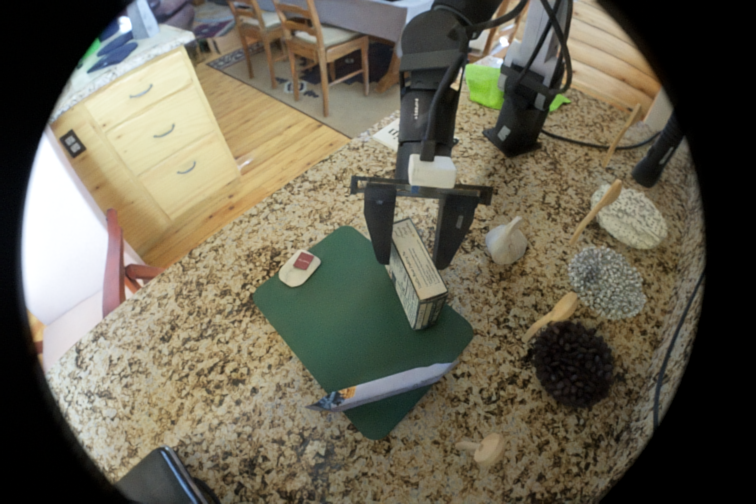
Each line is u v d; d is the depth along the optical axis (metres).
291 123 2.231
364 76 2.248
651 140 0.584
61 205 0.843
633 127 0.610
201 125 1.386
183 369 0.357
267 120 2.275
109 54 1.026
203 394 0.340
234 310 0.400
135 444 0.305
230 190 1.850
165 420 0.322
